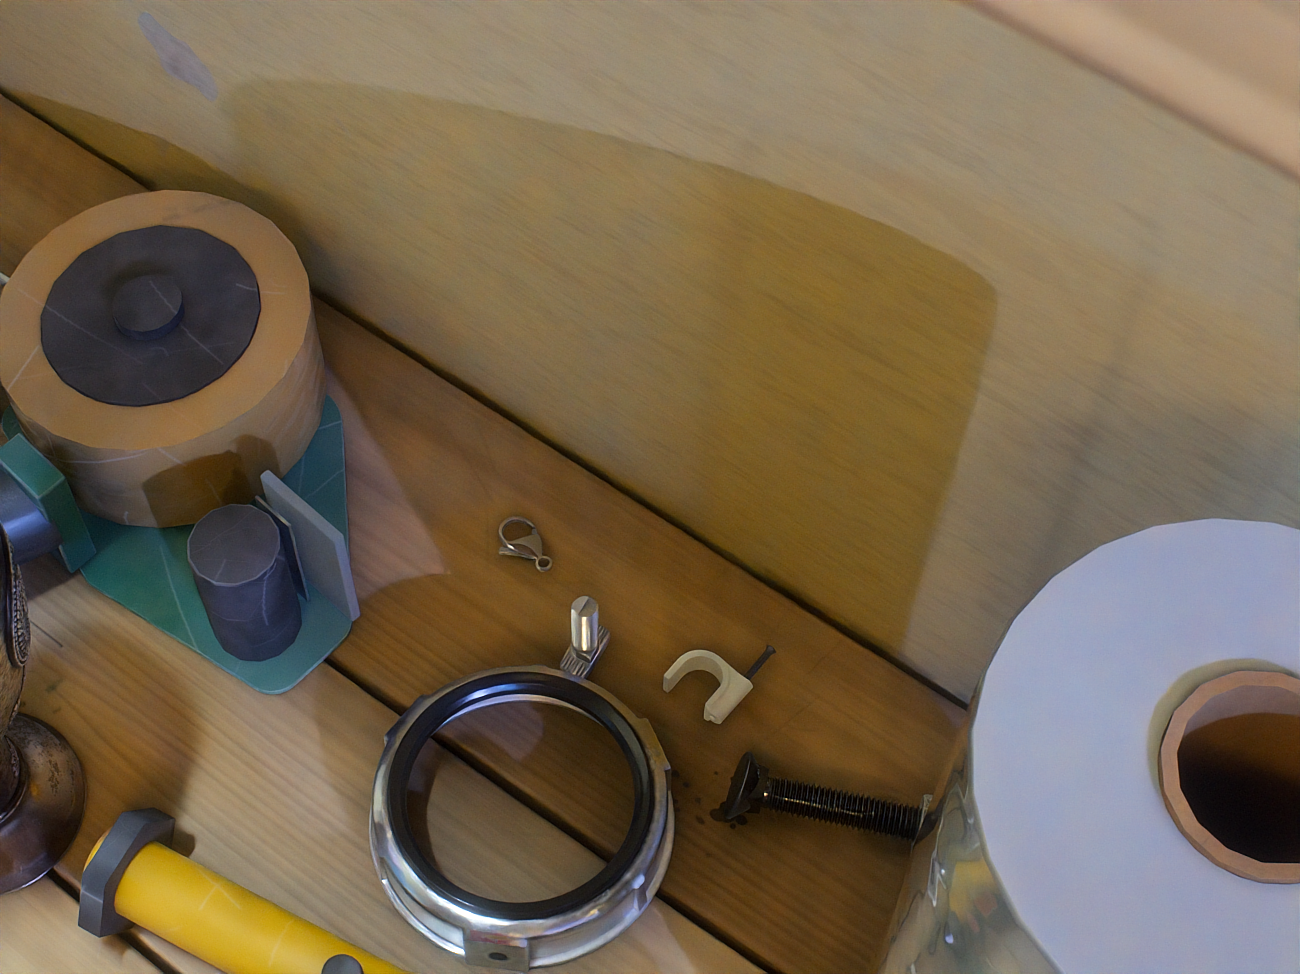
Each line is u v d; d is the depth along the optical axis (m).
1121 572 0.366
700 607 0.647
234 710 0.620
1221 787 0.389
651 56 0.499
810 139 0.484
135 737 0.613
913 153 0.464
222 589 0.585
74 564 0.639
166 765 0.608
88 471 0.626
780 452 0.600
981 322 0.494
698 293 0.565
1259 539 0.371
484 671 0.607
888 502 0.582
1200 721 0.360
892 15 0.434
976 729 0.347
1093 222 0.442
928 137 0.456
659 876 0.592
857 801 0.594
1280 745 0.367
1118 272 0.448
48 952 0.572
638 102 0.517
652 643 0.639
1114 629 0.359
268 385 0.625
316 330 0.663
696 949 0.583
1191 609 0.362
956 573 0.586
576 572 0.652
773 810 0.609
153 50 0.668
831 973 0.580
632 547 0.658
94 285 0.644
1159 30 0.063
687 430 0.626
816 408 0.570
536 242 0.601
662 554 0.657
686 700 0.628
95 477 0.628
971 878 0.348
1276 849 0.386
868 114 0.464
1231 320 0.436
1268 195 0.402
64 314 0.637
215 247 0.654
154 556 0.647
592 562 0.655
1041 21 0.066
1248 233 0.413
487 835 0.600
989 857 0.335
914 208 0.478
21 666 0.507
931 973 0.390
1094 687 0.352
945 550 0.581
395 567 0.651
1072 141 0.427
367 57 0.584
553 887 0.592
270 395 0.626
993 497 0.546
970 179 0.458
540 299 0.624
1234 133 0.065
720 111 0.498
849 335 0.534
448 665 0.632
